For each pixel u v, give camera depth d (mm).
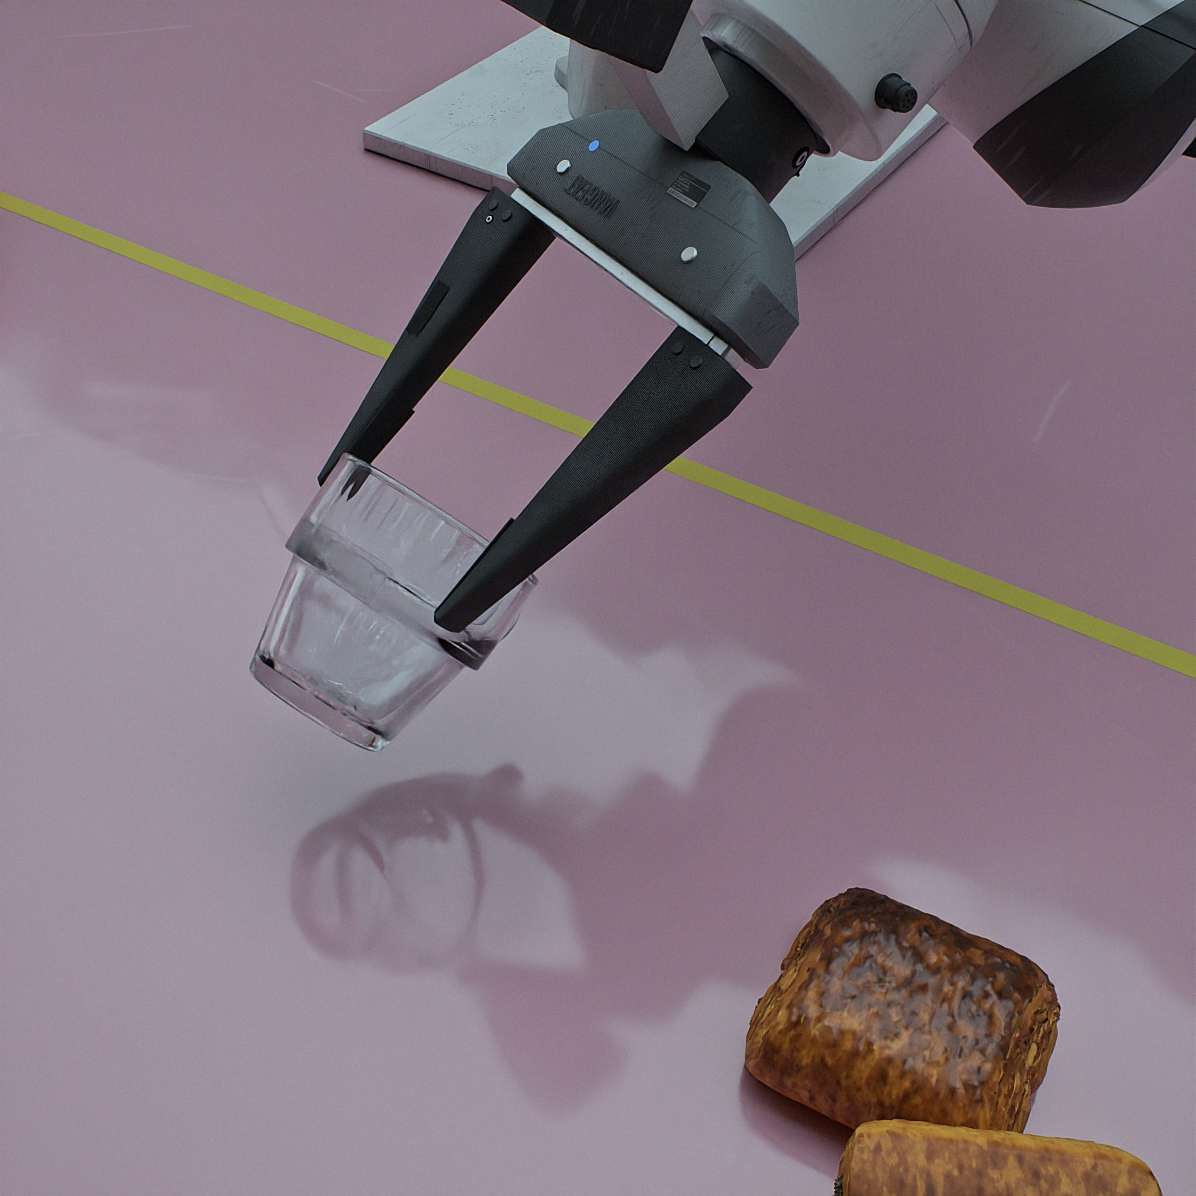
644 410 503
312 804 599
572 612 684
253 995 535
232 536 715
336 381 810
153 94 1054
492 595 523
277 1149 494
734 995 541
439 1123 502
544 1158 494
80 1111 502
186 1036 523
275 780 607
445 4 1183
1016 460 776
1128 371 838
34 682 643
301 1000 534
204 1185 485
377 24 1152
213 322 848
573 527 513
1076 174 593
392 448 768
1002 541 728
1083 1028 535
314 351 830
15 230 914
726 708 643
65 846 581
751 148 519
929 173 1001
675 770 617
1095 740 636
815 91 511
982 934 563
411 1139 498
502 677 653
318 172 979
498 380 815
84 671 648
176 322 847
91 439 767
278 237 918
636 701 645
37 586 686
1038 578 710
